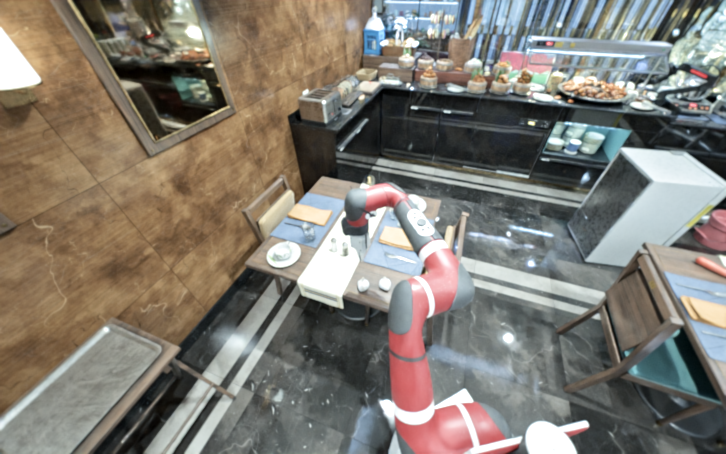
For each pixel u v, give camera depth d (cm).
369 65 337.2
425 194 311.0
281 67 206.3
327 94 221.2
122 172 123.4
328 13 248.6
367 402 160.0
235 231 200.5
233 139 179.0
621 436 147.6
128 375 103.9
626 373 131.9
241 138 185.2
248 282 223.0
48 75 95.3
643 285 129.3
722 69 266.8
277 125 217.5
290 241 153.7
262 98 195.1
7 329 100.3
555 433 49.5
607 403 159.0
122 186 124.7
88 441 89.6
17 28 86.7
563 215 282.8
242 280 219.0
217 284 195.7
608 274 227.1
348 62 308.6
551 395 162.2
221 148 171.6
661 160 197.5
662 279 134.7
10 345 102.0
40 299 107.0
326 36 254.2
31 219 99.6
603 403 159.0
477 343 185.2
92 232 118.0
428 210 173.3
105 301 129.1
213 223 179.4
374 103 298.6
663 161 196.4
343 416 155.0
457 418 70.2
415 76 315.8
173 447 145.1
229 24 156.9
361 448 144.4
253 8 169.9
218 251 189.3
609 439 146.7
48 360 113.9
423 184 325.9
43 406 96.6
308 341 186.8
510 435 71.6
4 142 89.6
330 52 267.4
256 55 180.8
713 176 181.7
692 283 131.3
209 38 145.2
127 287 137.2
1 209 92.3
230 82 166.6
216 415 155.6
